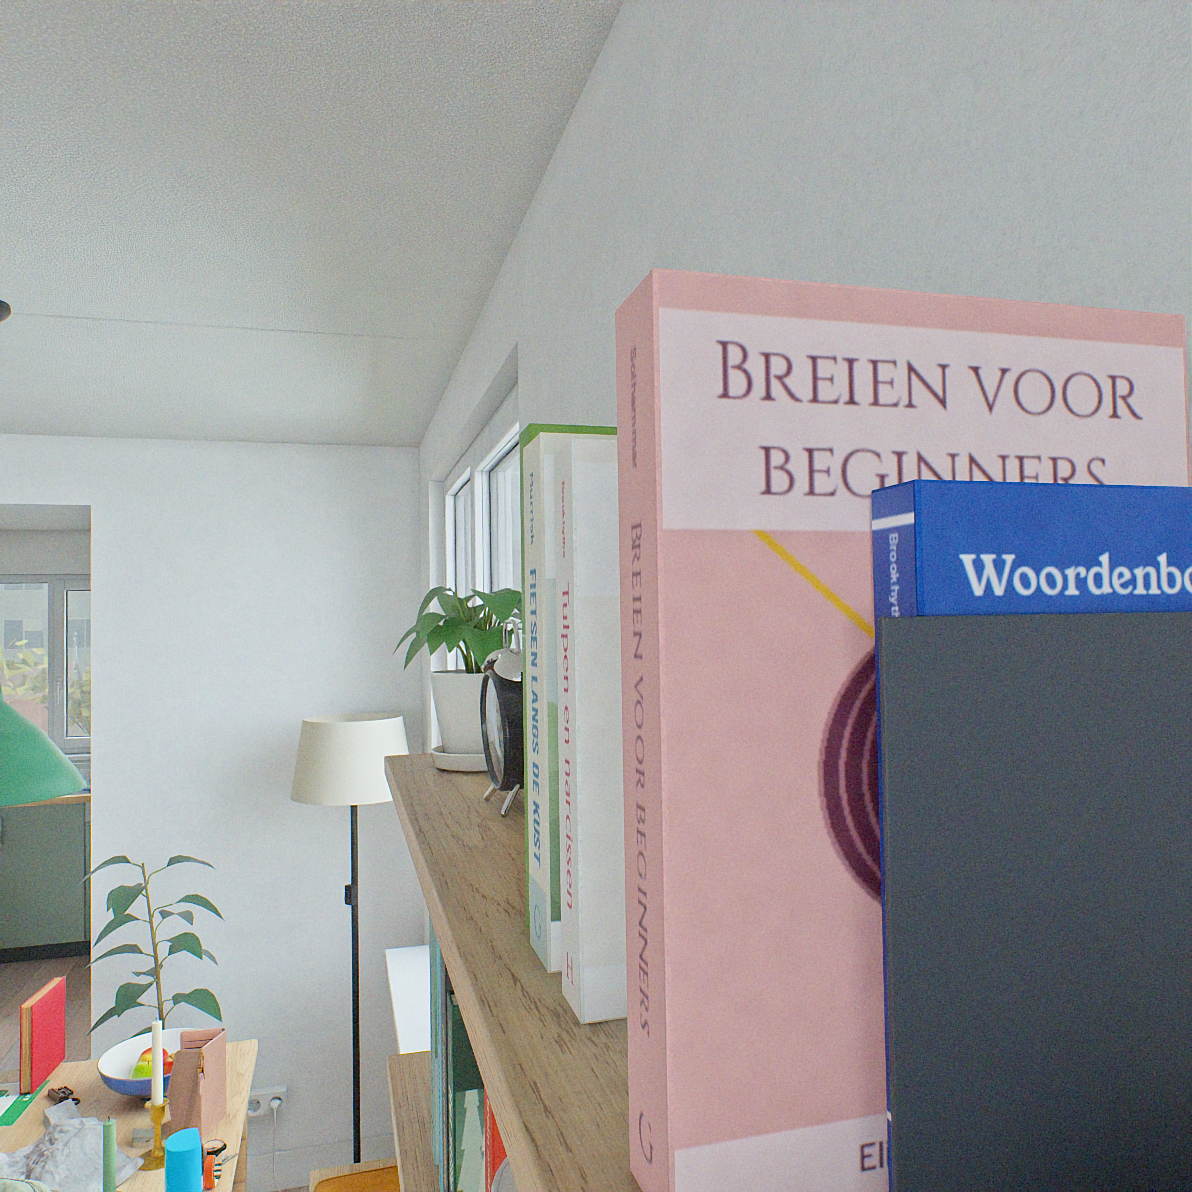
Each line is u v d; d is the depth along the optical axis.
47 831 5.212
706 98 0.730
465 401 2.094
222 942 3.057
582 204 1.097
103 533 3.003
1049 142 0.381
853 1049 0.238
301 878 3.128
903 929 0.214
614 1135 0.273
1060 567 0.234
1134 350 0.270
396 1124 0.917
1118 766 0.231
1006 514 0.231
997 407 0.256
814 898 0.237
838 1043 0.237
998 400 0.257
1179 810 0.236
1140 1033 0.230
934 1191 0.214
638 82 0.892
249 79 1.058
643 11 0.876
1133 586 0.240
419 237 1.498
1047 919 0.224
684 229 0.779
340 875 3.162
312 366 2.232
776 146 0.616
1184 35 0.320
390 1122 3.178
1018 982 0.221
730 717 0.233
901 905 0.214
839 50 0.538
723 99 0.699
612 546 0.357
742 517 0.235
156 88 1.073
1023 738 0.224
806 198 0.577
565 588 0.365
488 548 2.148
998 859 0.221
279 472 3.152
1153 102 0.333
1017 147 0.399
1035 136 0.389
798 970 0.235
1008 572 0.230
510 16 0.956
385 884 3.200
